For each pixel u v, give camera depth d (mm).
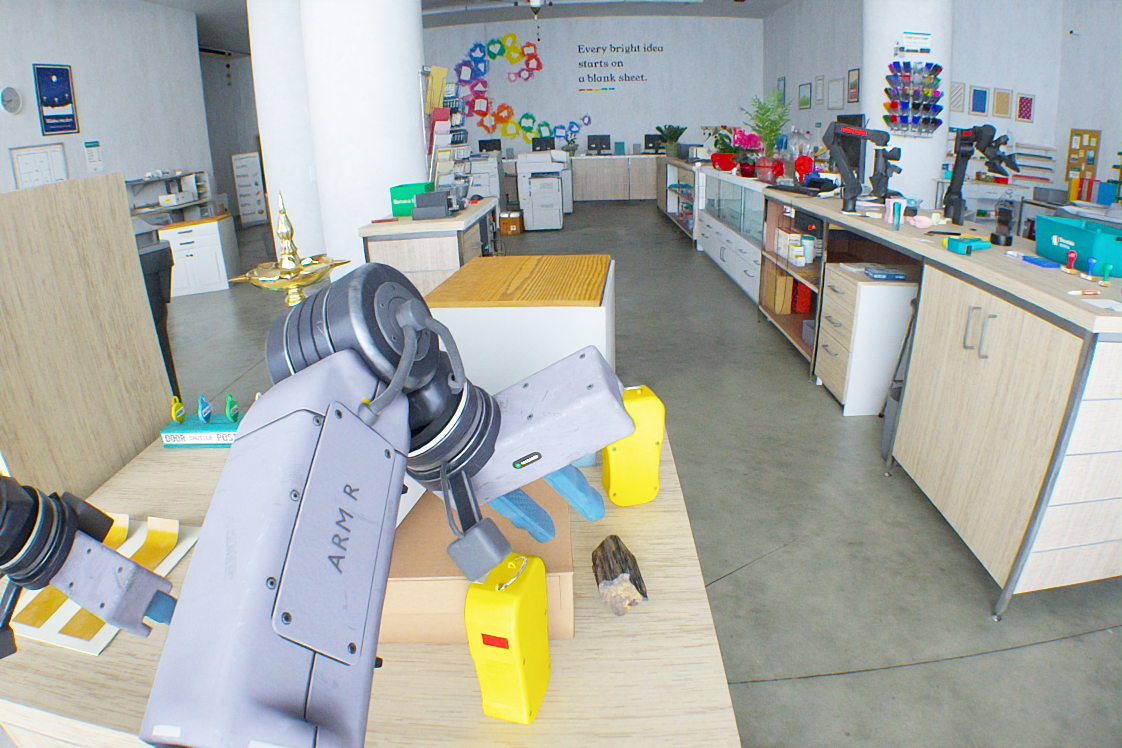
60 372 670
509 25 13042
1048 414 1330
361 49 3678
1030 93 6879
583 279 2194
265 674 171
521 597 361
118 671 434
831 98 9479
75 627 473
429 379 307
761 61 13130
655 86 13512
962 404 1750
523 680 379
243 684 163
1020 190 6889
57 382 665
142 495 704
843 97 8983
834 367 2888
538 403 352
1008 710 1229
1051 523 1373
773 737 1284
